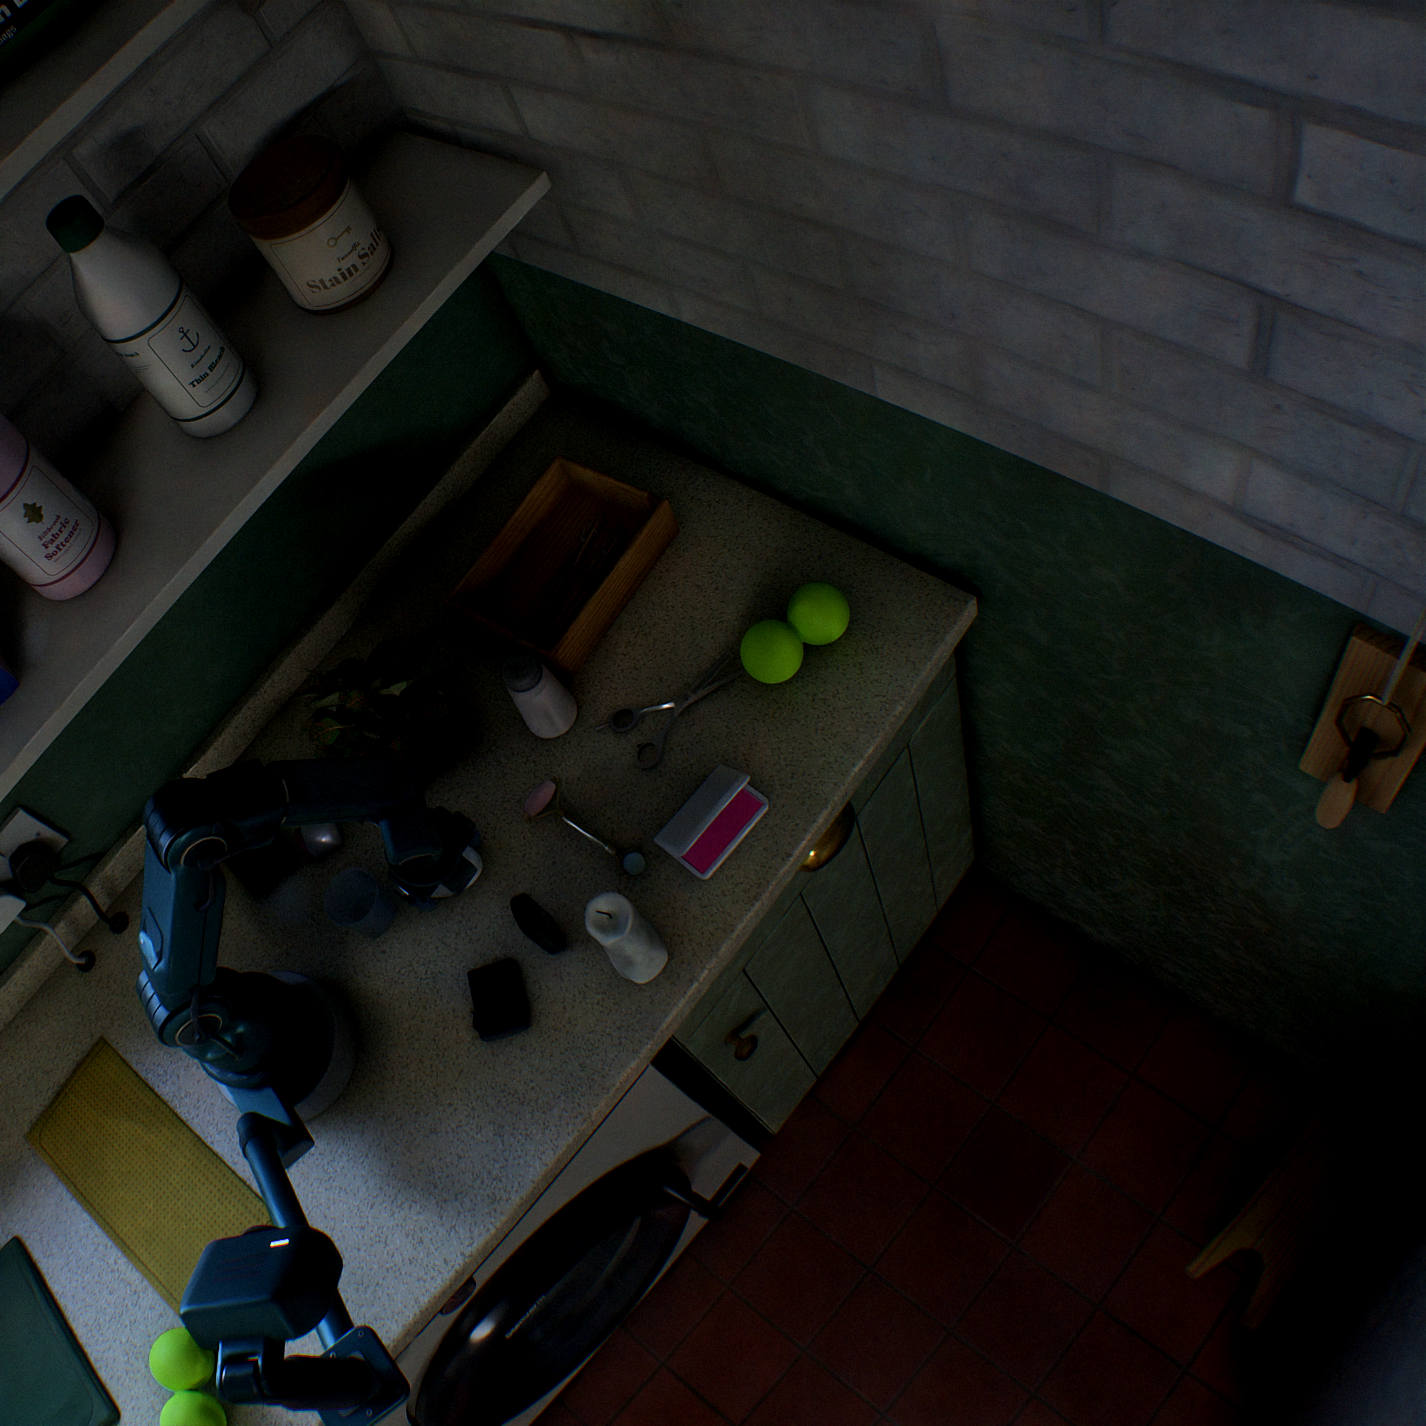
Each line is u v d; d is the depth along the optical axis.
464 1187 1.086
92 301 0.988
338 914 1.304
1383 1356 1.049
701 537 1.371
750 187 0.961
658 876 1.179
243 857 1.385
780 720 1.213
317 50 1.171
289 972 1.235
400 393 1.434
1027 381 0.893
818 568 1.287
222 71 1.115
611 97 0.996
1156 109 0.611
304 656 1.480
